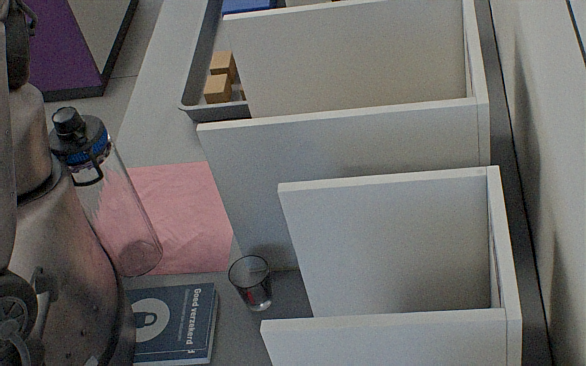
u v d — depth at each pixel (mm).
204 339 954
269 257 1006
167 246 1092
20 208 804
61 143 913
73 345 829
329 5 984
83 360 846
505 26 1118
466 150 851
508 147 1105
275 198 927
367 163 876
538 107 828
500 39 1216
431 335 643
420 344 653
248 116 1255
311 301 894
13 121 783
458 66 1032
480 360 664
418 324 633
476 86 824
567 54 624
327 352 671
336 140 854
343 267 846
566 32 620
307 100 1091
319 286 873
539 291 930
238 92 1306
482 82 827
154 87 1365
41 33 2512
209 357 945
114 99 2717
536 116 851
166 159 1224
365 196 765
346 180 762
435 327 634
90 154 902
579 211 627
